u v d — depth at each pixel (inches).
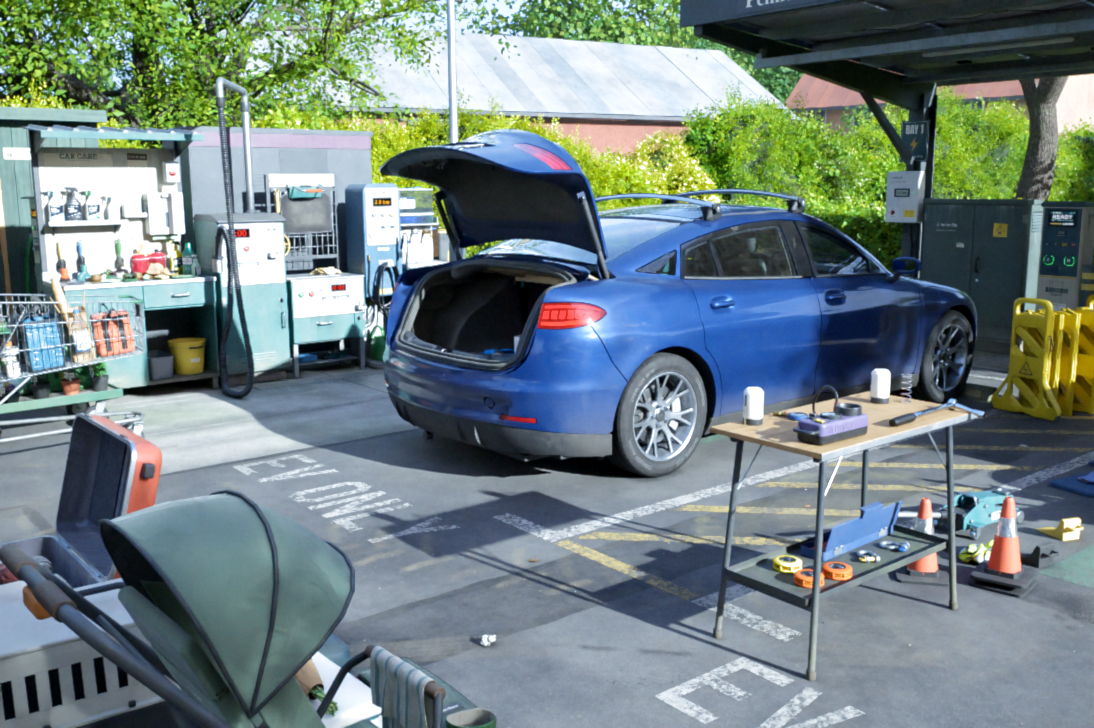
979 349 377.86
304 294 327.75
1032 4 268.51
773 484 212.06
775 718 119.71
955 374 291.45
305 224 340.55
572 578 162.45
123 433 108.09
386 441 249.26
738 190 267.35
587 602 153.09
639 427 215.96
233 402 294.76
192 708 57.61
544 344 199.61
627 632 142.87
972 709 121.59
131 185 311.40
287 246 353.54
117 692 76.68
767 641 139.84
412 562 169.67
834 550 144.46
